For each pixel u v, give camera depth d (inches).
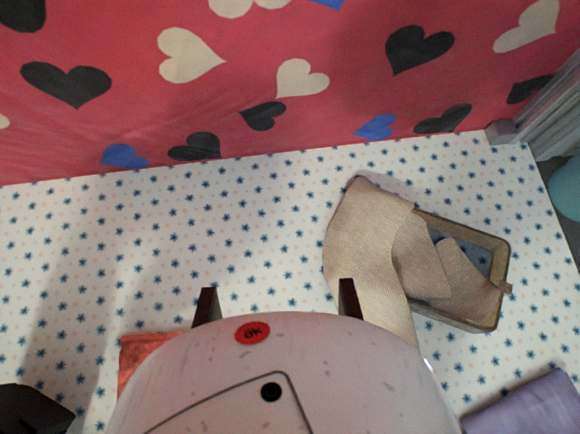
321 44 13.60
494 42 14.76
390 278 17.25
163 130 17.15
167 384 2.67
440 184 20.36
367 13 12.56
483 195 20.23
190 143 18.51
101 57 12.64
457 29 13.82
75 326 17.41
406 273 17.84
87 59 12.63
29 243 18.64
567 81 17.06
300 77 15.13
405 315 17.21
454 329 17.87
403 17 12.94
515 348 17.66
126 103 15.04
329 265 17.79
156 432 2.36
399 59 14.95
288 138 19.43
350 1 12.01
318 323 3.01
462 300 18.08
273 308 17.96
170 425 2.36
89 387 16.58
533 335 17.88
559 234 19.62
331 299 18.18
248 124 17.71
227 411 2.33
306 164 20.52
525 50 15.47
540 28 14.35
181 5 11.25
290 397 2.38
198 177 20.08
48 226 18.96
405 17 12.95
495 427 15.78
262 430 2.19
